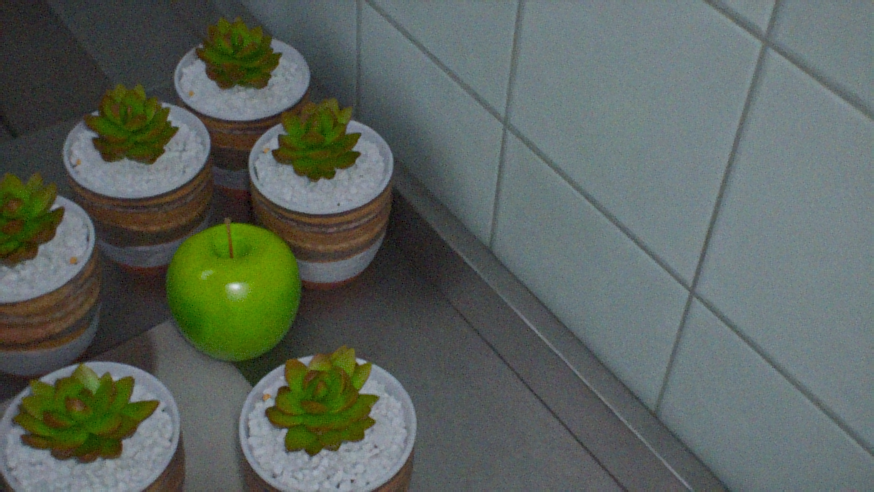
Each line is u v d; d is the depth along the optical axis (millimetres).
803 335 552
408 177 803
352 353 613
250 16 917
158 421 619
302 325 776
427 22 716
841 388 545
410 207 788
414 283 806
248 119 782
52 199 689
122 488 586
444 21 700
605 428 694
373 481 600
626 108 593
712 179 562
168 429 614
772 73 504
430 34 718
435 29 711
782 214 533
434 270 795
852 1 456
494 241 752
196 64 820
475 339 776
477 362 763
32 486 586
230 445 708
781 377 577
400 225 811
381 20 760
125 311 777
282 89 808
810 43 481
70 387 586
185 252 712
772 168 526
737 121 533
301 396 601
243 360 734
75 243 700
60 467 596
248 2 919
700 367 627
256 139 795
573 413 718
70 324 697
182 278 704
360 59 804
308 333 772
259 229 731
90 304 706
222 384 738
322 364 607
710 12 520
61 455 585
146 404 596
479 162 730
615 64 587
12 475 592
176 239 765
